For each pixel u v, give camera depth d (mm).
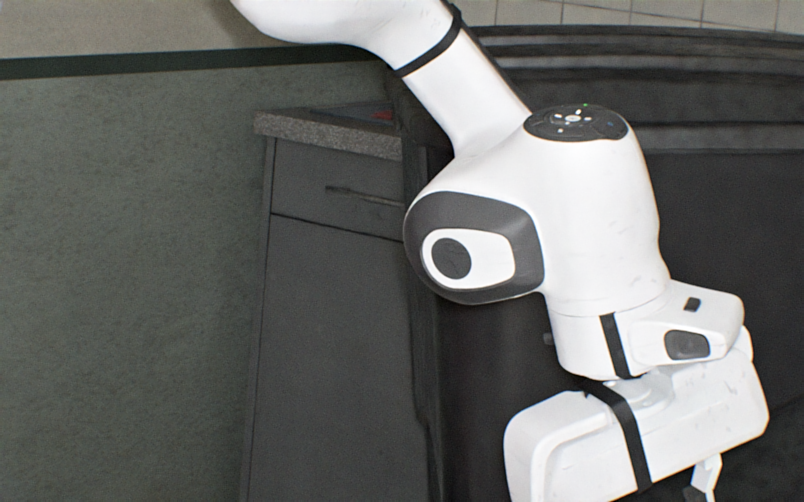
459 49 1556
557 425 1490
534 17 4177
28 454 3569
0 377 3481
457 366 2294
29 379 3538
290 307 3871
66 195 3530
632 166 1444
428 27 1546
